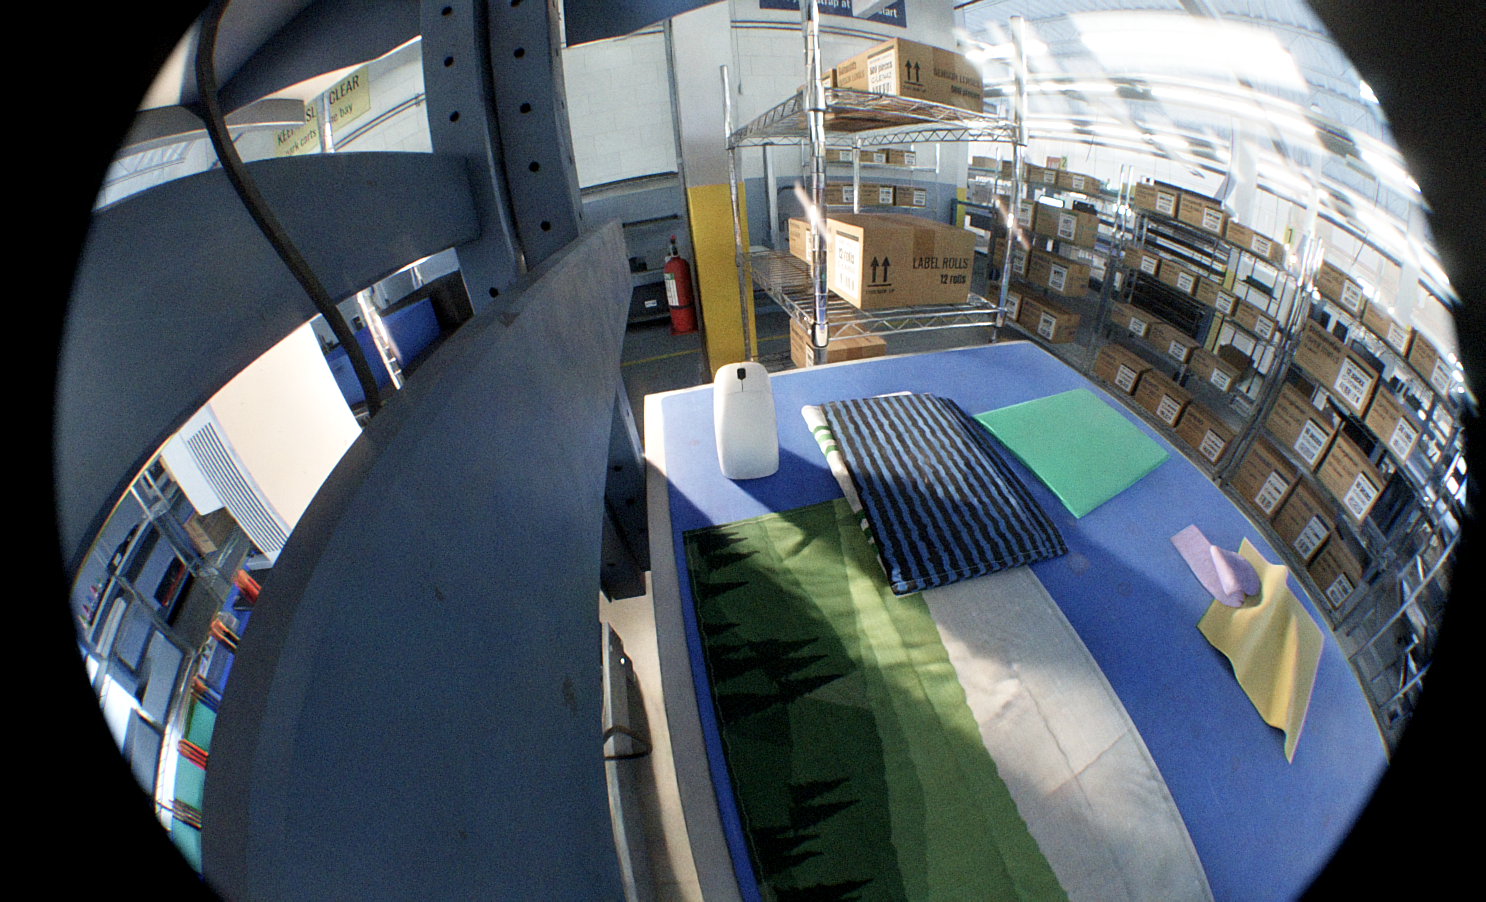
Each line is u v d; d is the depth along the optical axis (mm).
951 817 155
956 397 523
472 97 164
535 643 72
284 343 259
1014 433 442
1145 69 2463
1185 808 85
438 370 65
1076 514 331
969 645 252
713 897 130
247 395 197
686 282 1453
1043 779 157
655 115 2564
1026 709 201
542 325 119
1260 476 947
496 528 70
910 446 420
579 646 95
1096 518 325
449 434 59
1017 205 585
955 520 331
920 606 285
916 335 2945
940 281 712
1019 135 494
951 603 283
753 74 2488
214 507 181
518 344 97
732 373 421
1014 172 550
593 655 103
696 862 150
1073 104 6051
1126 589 254
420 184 143
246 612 249
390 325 621
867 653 260
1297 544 669
